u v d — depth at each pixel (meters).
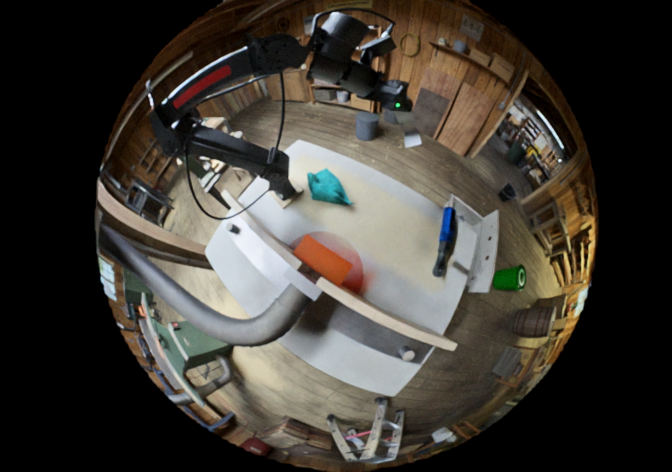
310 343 0.256
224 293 1.035
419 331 0.193
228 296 1.028
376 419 0.337
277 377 0.707
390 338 0.250
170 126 0.069
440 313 0.273
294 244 0.355
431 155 1.732
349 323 0.270
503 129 2.392
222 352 0.650
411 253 0.341
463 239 0.350
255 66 0.084
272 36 0.050
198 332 0.550
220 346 0.635
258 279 0.316
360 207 0.392
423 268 0.324
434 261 0.330
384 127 1.971
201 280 1.056
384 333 0.256
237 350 0.780
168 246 0.220
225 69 0.064
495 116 0.919
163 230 0.219
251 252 0.333
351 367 0.227
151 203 1.286
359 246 0.351
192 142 0.122
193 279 1.044
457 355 0.733
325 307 0.285
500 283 0.885
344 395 0.650
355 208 0.391
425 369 0.729
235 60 0.060
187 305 0.129
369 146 1.756
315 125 2.007
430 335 0.187
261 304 0.290
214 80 0.068
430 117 1.652
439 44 0.511
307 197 0.406
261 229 0.276
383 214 0.383
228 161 0.210
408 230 0.365
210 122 0.970
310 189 0.399
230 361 0.690
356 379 0.210
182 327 0.421
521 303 0.775
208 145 0.156
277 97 2.508
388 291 0.308
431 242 0.350
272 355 0.822
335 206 0.394
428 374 0.692
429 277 0.315
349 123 2.008
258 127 2.161
